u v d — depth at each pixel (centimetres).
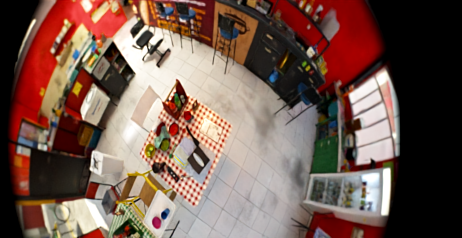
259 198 155.4
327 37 54.9
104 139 175.4
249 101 189.6
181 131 101.1
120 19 233.1
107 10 164.0
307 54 95.5
